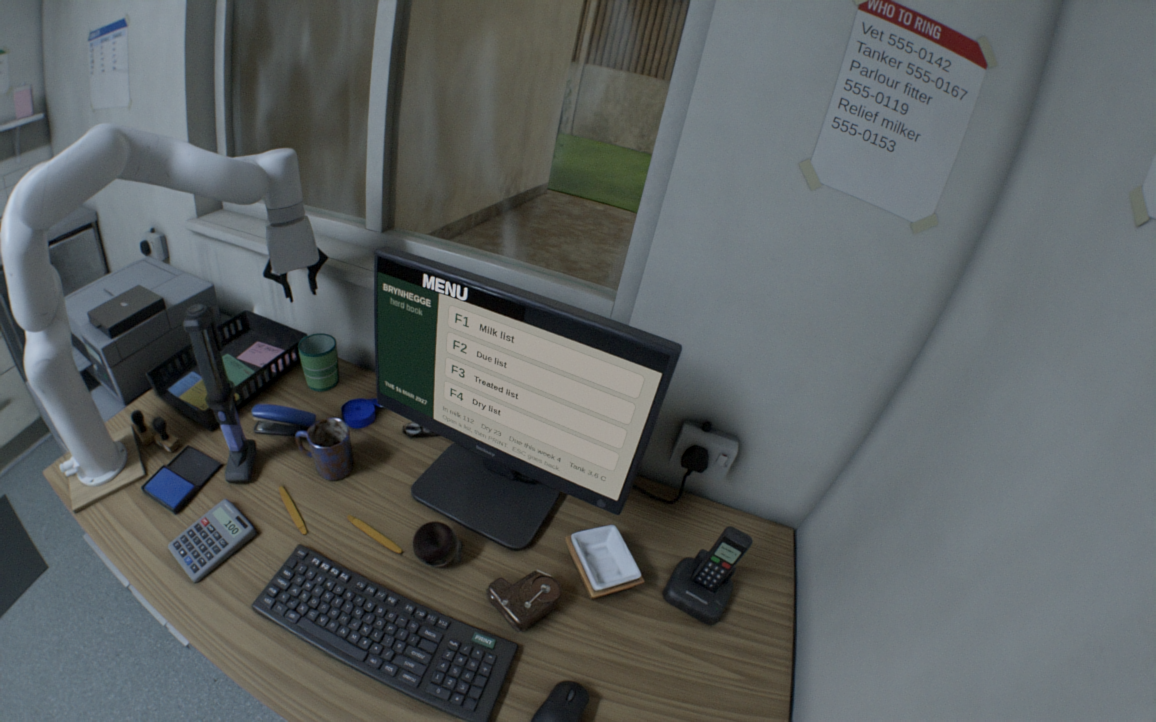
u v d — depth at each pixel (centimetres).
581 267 376.7
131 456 68.6
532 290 96.7
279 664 51.5
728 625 71.8
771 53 52.6
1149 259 22.0
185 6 70.1
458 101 305.1
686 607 72.0
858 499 72.7
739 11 50.7
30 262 39.3
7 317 97.0
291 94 171.6
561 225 458.7
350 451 80.8
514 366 67.9
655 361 59.1
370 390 103.0
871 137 53.6
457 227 382.6
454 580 70.5
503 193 442.9
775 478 89.8
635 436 65.2
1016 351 41.9
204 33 79.8
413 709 52.2
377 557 70.4
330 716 48.1
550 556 78.1
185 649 97.1
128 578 51.7
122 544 55.6
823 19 47.4
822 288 68.0
